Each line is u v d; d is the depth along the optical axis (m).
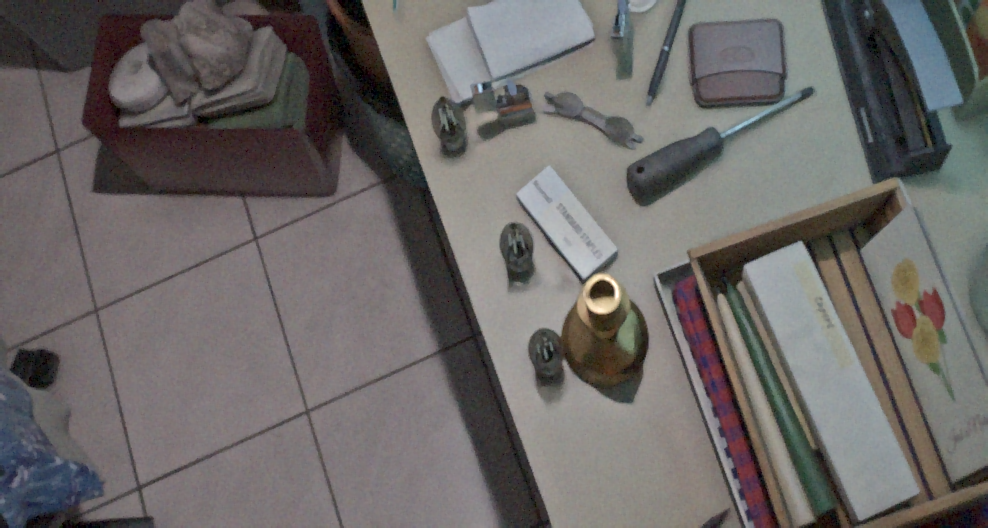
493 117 1.237
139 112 1.965
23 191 2.207
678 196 1.185
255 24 1.959
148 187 2.178
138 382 2.060
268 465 1.985
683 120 1.211
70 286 2.133
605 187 1.197
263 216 2.133
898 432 1.058
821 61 1.213
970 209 1.146
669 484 1.096
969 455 1.011
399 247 2.082
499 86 1.244
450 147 1.216
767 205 1.171
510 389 1.143
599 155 1.209
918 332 1.051
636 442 1.112
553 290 1.169
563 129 1.223
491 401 1.975
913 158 1.123
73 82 2.270
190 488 1.988
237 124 1.962
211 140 1.921
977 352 0.990
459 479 1.940
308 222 2.118
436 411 1.981
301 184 2.079
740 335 1.089
